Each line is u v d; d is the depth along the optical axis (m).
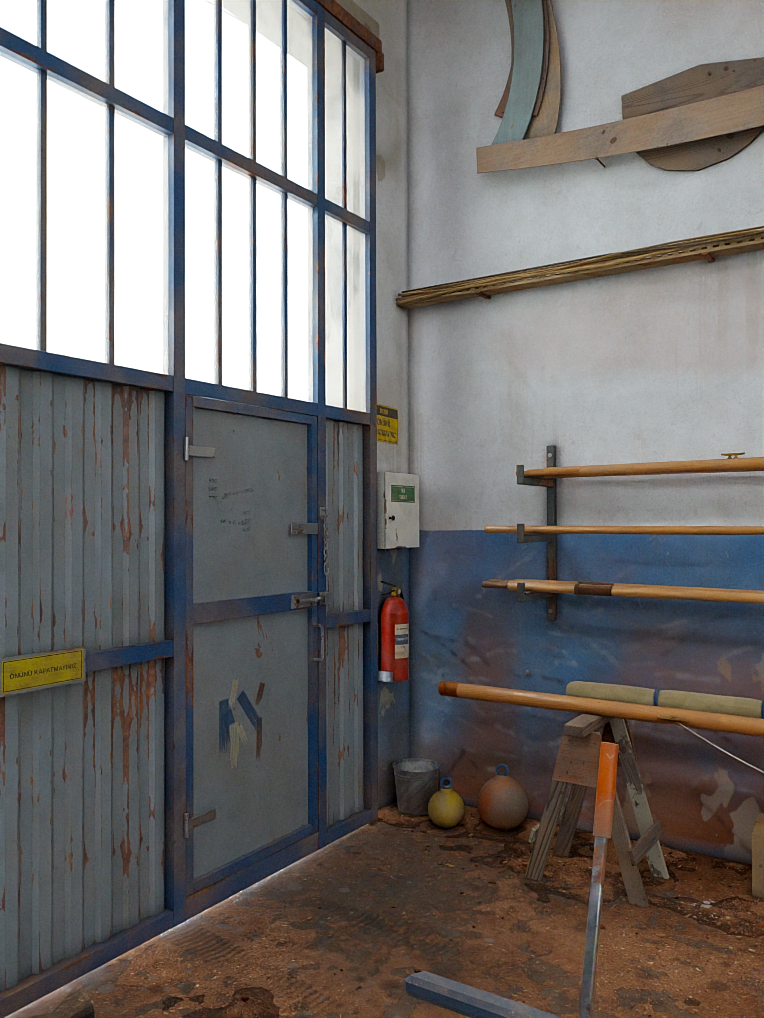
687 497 3.982
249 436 3.605
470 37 4.639
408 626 4.531
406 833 4.206
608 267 4.066
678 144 4.001
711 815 3.911
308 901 3.455
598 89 4.236
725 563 3.886
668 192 4.041
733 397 3.872
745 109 3.749
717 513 3.907
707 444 3.933
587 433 4.254
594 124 4.246
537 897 3.485
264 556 3.679
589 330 4.252
